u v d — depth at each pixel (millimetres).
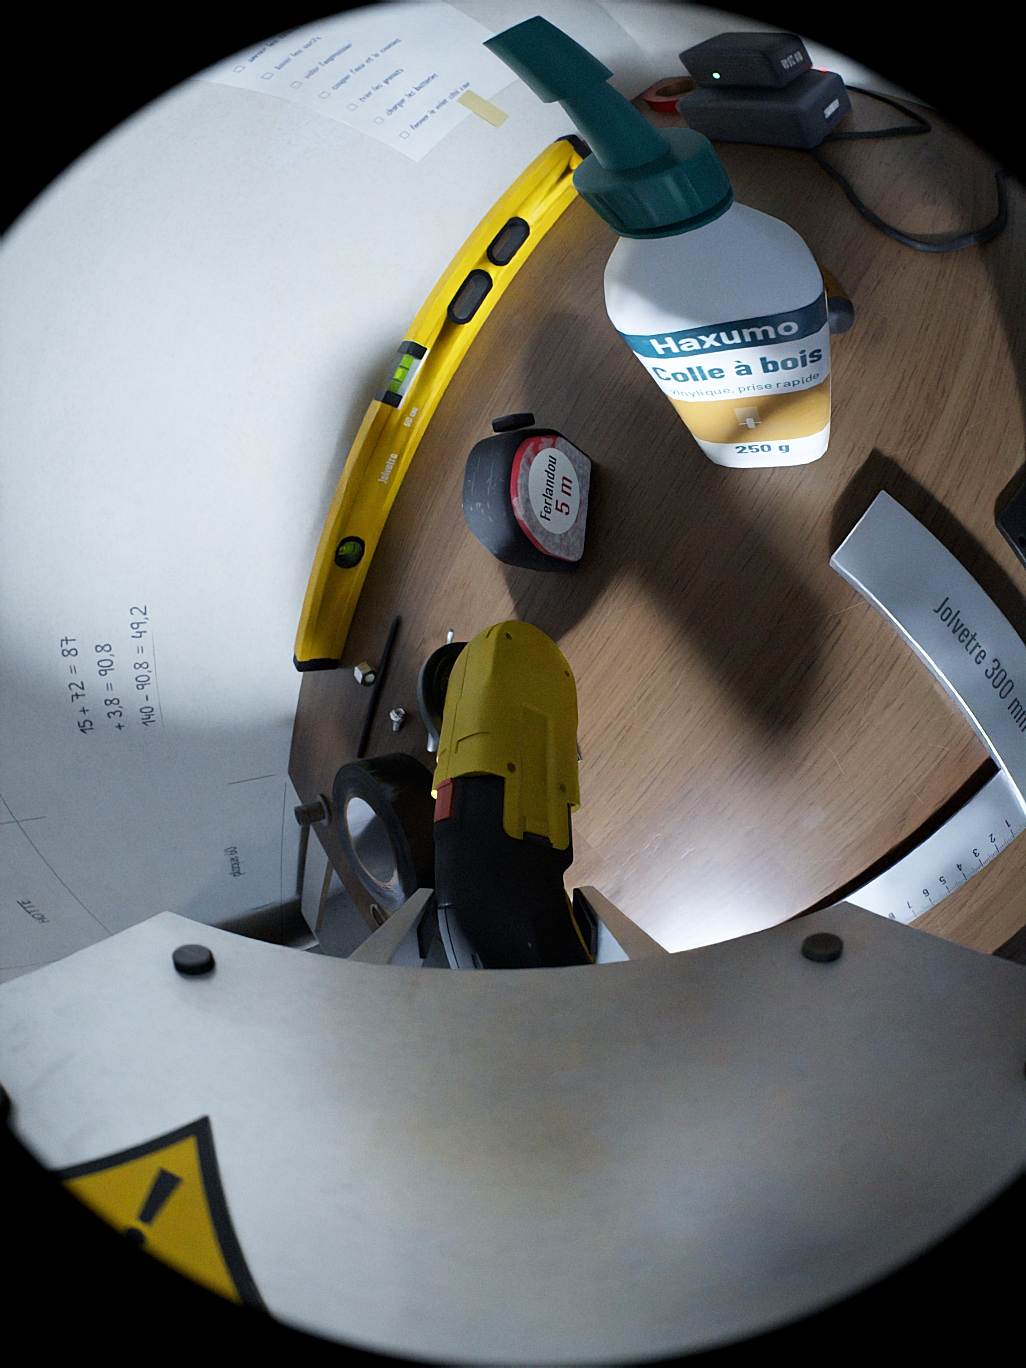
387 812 268
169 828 430
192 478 232
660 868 195
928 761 112
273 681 448
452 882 110
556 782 146
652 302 65
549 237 191
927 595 101
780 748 156
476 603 261
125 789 335
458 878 110
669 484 176
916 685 116
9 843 167
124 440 160
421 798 282
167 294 103
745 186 93
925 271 55
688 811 184
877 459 113
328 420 291
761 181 85
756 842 163
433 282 241
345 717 397
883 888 117
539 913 109
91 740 266
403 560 310
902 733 120
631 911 207
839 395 116
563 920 113
